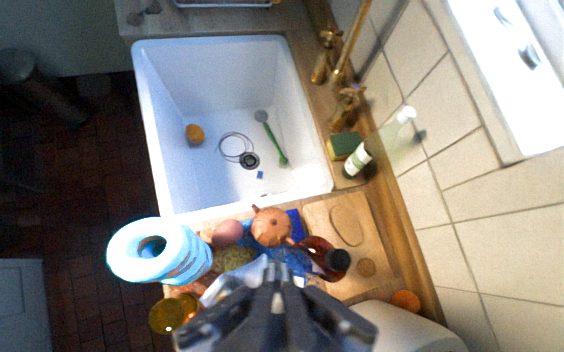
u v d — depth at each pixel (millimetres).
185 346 88
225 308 109
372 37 380
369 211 435
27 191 1124
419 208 379
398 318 295
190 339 89
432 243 370
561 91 246
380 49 370
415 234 401
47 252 1090
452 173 301
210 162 660
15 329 869
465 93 257
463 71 239
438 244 358
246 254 392
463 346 235
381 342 249
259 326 88
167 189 400
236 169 671
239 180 666
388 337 254
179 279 266
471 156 270
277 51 543
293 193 445
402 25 315
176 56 486
